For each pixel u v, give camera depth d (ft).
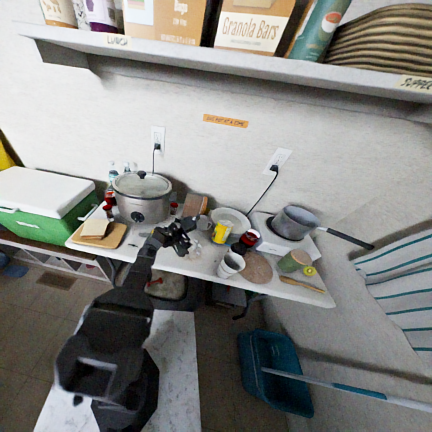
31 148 2.733
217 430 2.501
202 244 2.191
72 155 2.669
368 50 0.891
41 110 2.188
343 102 1.495
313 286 1.895
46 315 3.371
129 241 2.080
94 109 2.038
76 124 2.240
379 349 1.795
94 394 0.461
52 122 2.290
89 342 0.537
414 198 1.790
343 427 1.952
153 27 1.030
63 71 1.794
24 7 1.476
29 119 2.327
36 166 3.043
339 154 1.868
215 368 3.051
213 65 1.077
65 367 0.462
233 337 3.469
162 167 2.493
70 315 3.421
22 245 3.214
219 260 2.020
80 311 3.499
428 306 1.386
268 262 2.089
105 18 1.058
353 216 2.387
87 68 1.660
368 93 1.299
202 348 3.260
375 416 1.710
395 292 1.612
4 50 1.757
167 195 2.014
